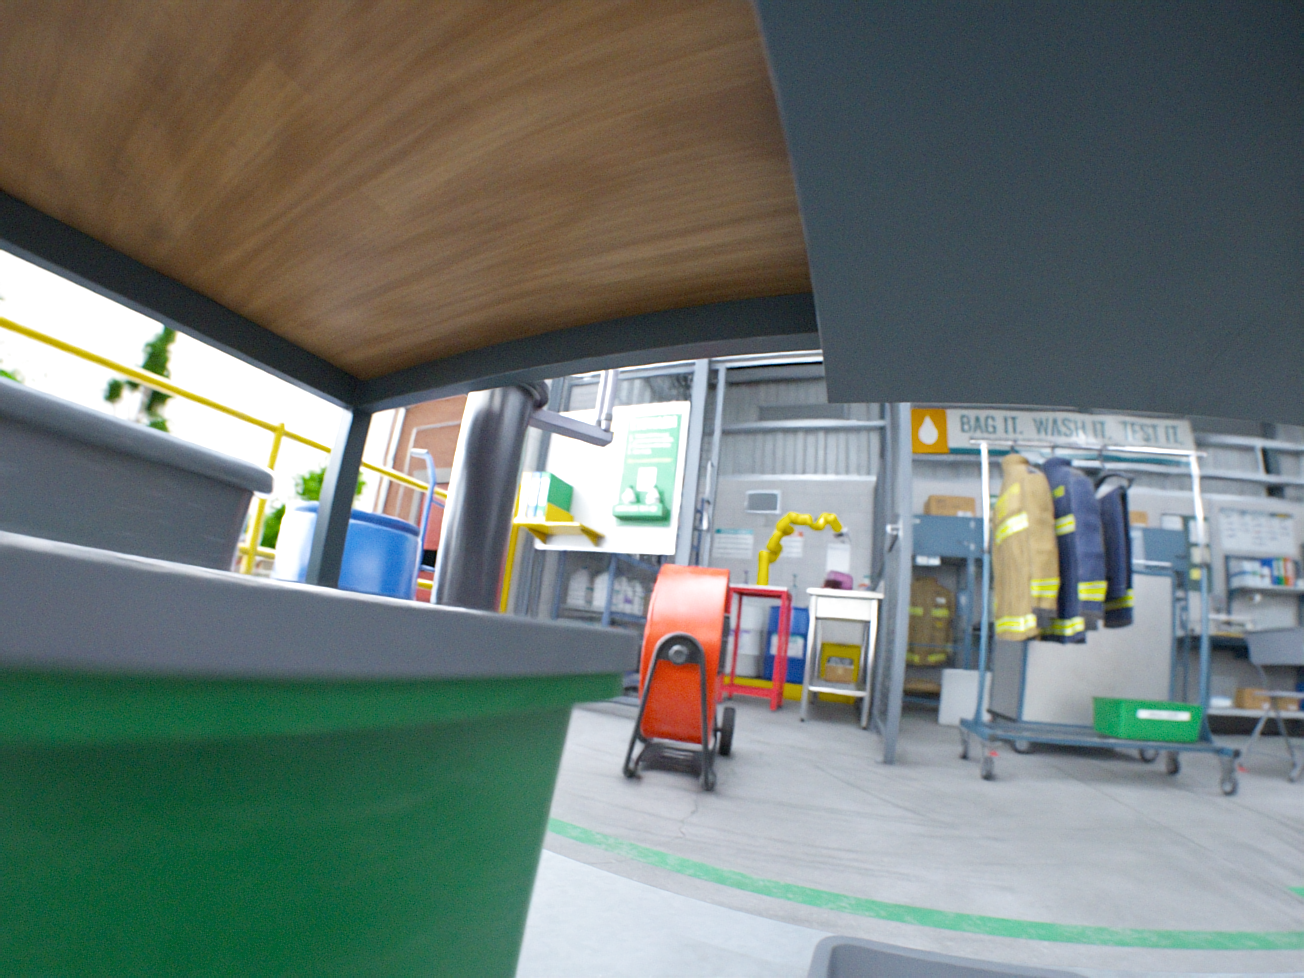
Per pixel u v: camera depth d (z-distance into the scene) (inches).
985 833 44.33
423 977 6.42
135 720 2.65
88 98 7.34
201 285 17.24
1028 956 22.18
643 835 42.16
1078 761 79.62
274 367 22.17
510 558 113.40
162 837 3.36
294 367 23.24
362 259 16.44
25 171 8.88
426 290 18.56
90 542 22.78
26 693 2.01
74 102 7.28
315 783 4.88
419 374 24.97
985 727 74.95
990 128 5.34
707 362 104.71
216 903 3.77
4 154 7.93
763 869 36.74
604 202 13.45
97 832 2.85
